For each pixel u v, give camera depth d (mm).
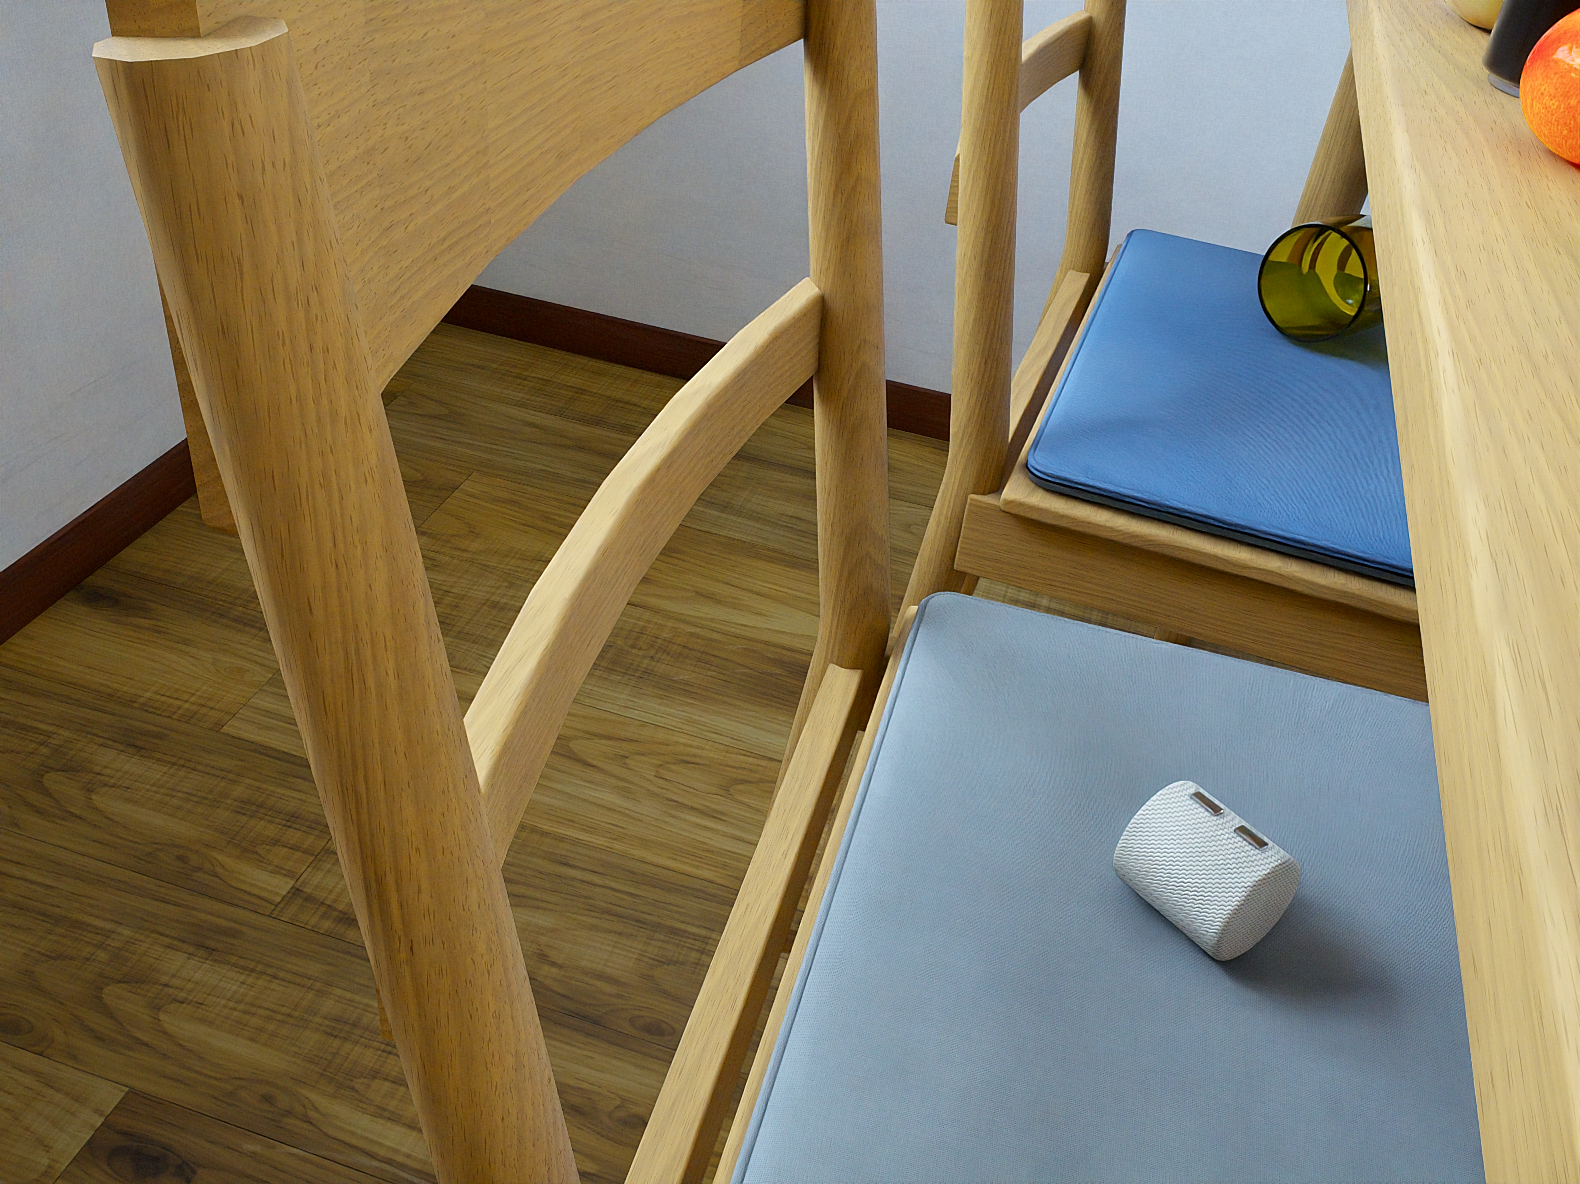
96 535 1302
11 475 1189
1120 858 501
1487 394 298
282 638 228
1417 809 572
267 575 221
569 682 400
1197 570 790
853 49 515
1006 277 747
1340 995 487
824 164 541
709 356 1703
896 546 1479
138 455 1341
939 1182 420
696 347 1701
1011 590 1434
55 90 1129
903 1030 464
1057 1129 436
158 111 179
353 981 974
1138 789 565
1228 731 602
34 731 1138
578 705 1228
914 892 514
